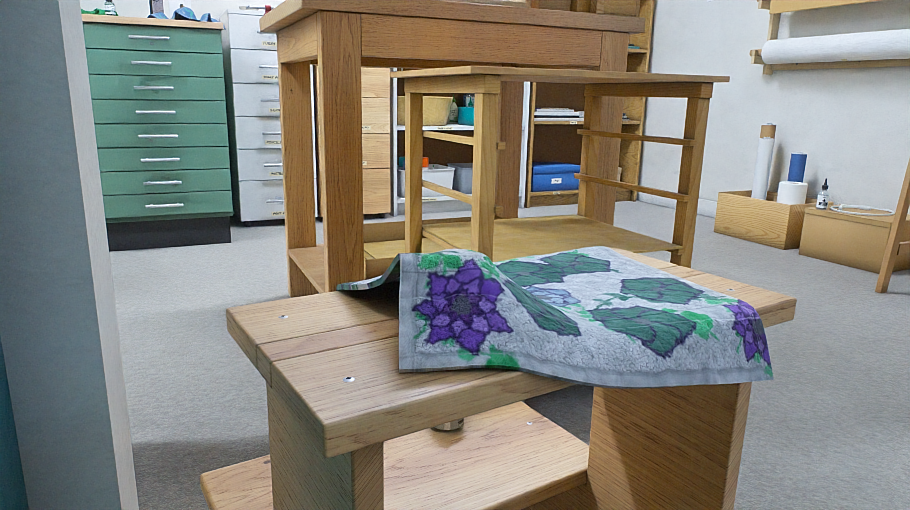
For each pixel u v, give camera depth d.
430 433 0.754
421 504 0.623
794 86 3.000
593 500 0.684
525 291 0.412
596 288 0.507
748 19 3.201
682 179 1.282
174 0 2.841
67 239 0.370
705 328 0.436
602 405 0.655
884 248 2.389
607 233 1.401
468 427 0.770
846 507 1.018
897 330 1.817
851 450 1.185
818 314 1.941
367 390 0.334
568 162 4.129
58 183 0.362
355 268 1.501
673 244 1.307
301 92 1.870
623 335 0.405
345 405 0.318
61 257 0.371
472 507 0.620
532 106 3.550
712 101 3.452
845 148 2.800
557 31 1.576
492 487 0.653
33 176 0.356
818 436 1.232
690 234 1.299
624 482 0.641
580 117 3.868
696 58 3.530
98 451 0.404
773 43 2.925
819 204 2.608
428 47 1.450
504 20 1.501
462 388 0.340
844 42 2.613
